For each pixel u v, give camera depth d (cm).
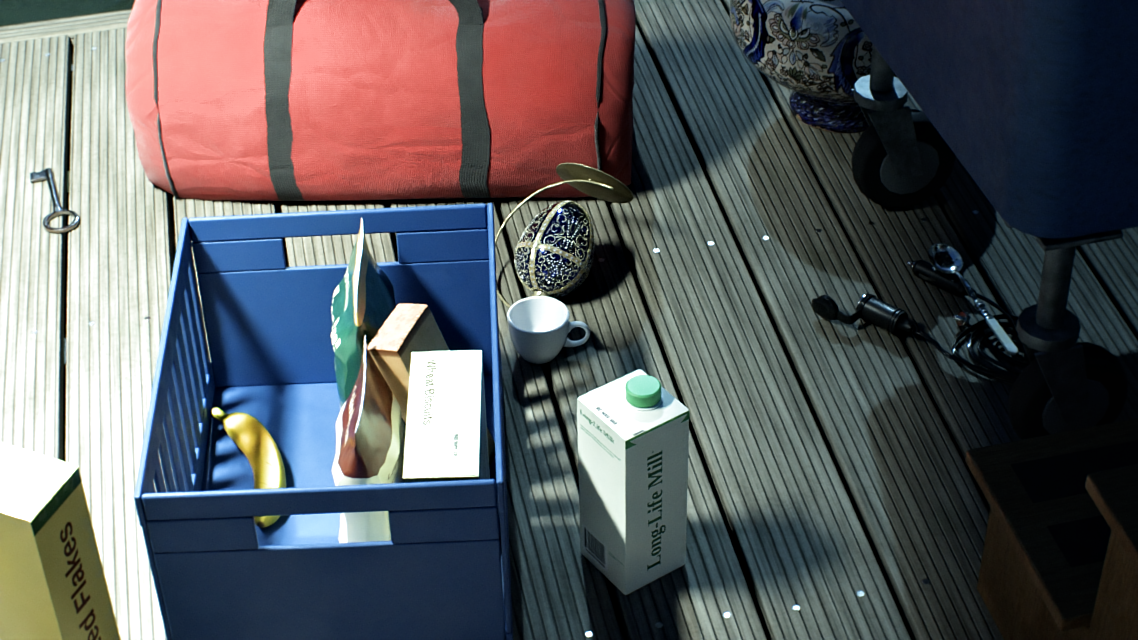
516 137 221.6
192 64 220.6
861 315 211.0
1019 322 185.2
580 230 213.0
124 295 218.1
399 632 170.8
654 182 234.0
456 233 193.7
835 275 218.9
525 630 177.4
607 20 221.4
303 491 160.2
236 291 196.4
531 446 197.2
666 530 179.2
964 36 171.4
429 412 168.7
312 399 202.1
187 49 220.8
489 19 221.0
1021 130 164.3
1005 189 170.0
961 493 190.7
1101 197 167.7
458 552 165.2
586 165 224.8
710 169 236.0
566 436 201.3
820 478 192.8
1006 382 203.2
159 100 221.7
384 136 222.3
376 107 220.5
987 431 197.9
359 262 184.3
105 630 164.1
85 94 252.7
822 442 197.0
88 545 158.6
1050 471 168.4
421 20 220.7
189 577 165.5
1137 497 143.9
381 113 220.8
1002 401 201.5
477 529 163.7
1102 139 163.4
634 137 241.8
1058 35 156.2
